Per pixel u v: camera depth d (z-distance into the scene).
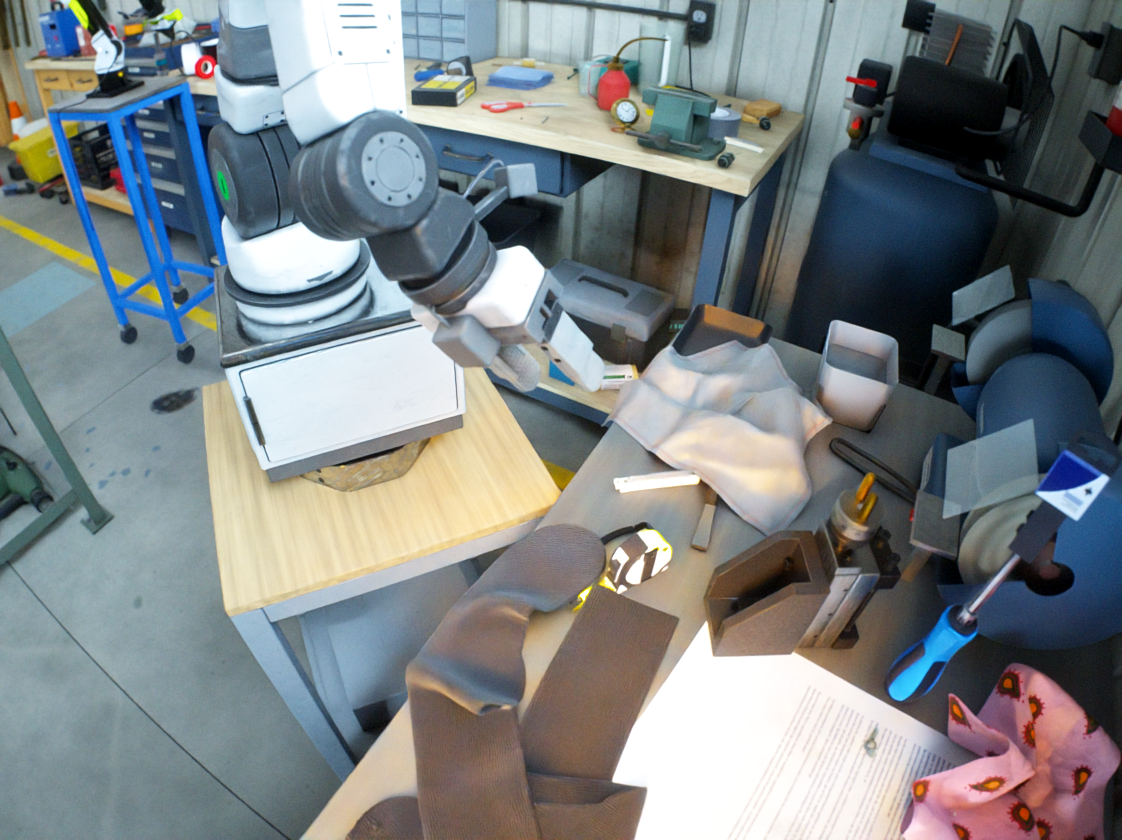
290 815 1.104
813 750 0.458
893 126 1.114
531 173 0.458
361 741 1.097
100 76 1.610
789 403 0.676
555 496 0.797
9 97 4.239
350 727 1.116
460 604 0.556
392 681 1.093
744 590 0.545
